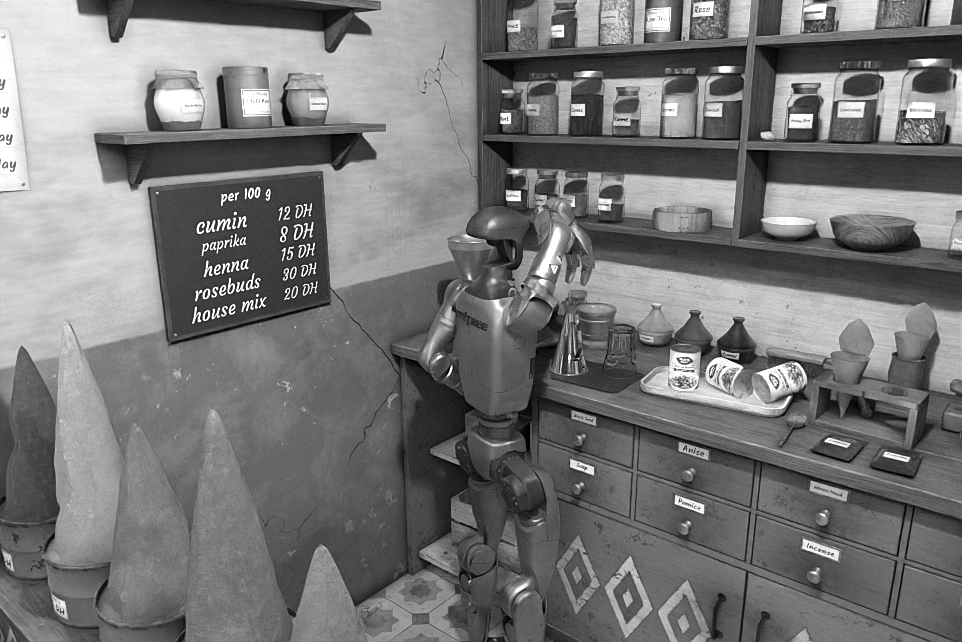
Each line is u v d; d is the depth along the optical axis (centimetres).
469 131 244.8
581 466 198.9
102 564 128.4
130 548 115.3
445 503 265.0
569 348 202.5
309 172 198.4
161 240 170.8
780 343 213.3
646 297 238.2
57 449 128.3
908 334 186.3
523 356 173.6
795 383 179.1
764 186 205.7
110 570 117.7
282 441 208.8
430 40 224.8
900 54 179.1
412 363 239.7
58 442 127.8
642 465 186.4
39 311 155.1
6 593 140.8
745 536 172.2
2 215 146.9
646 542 191.0
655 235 213.2
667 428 175.6
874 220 188.9
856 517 154.7
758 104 192.8
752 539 171.4
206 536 99.6
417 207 232.8
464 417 264.7
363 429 231.7
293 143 194.8
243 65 180.3
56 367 159.6
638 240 235.6
